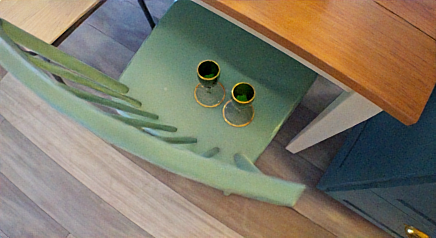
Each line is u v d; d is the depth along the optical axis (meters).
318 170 1.143
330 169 1.092
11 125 1.192
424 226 0.682
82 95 0.404
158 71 0.757
